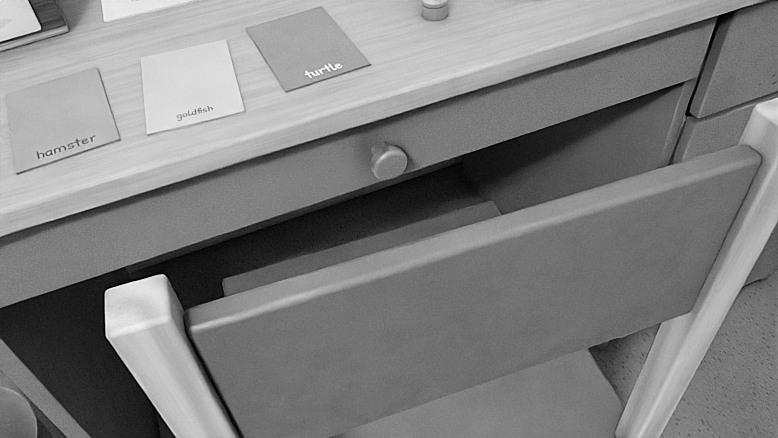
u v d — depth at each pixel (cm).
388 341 35.1
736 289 43.5
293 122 52.3
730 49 71.1
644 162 86.6
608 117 90.9
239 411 35.1
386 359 36.4
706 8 61.9
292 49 59.3
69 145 51.6
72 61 60.7
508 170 128.1
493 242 32.1
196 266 137.3
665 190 33.9
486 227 32.5
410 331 35.2
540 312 38.3
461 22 61.0
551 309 38.5
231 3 66.5
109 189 49.5
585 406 65.6
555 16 60.7
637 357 115.9
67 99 56.0
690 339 46.9
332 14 63.6
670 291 41.9
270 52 59.2
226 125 52.4
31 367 65.4
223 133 51.7
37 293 56.3
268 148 52.8
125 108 54.9
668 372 50.6
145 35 63.1
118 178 49.2
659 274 39.8
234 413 35.1
